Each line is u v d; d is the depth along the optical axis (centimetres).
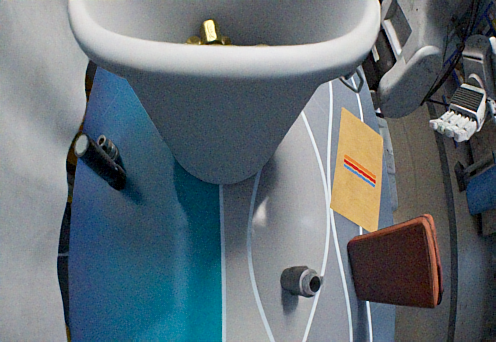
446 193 114.1
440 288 13.7
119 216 35.0
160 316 32.1
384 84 39.6
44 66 23.9
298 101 15.9
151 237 34.5
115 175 32.2
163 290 32.9
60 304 30.6
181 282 33.3
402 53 31.8
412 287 18.2
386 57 38.6
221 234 34.8
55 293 30.1
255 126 17.2
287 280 29.5
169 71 8.8
